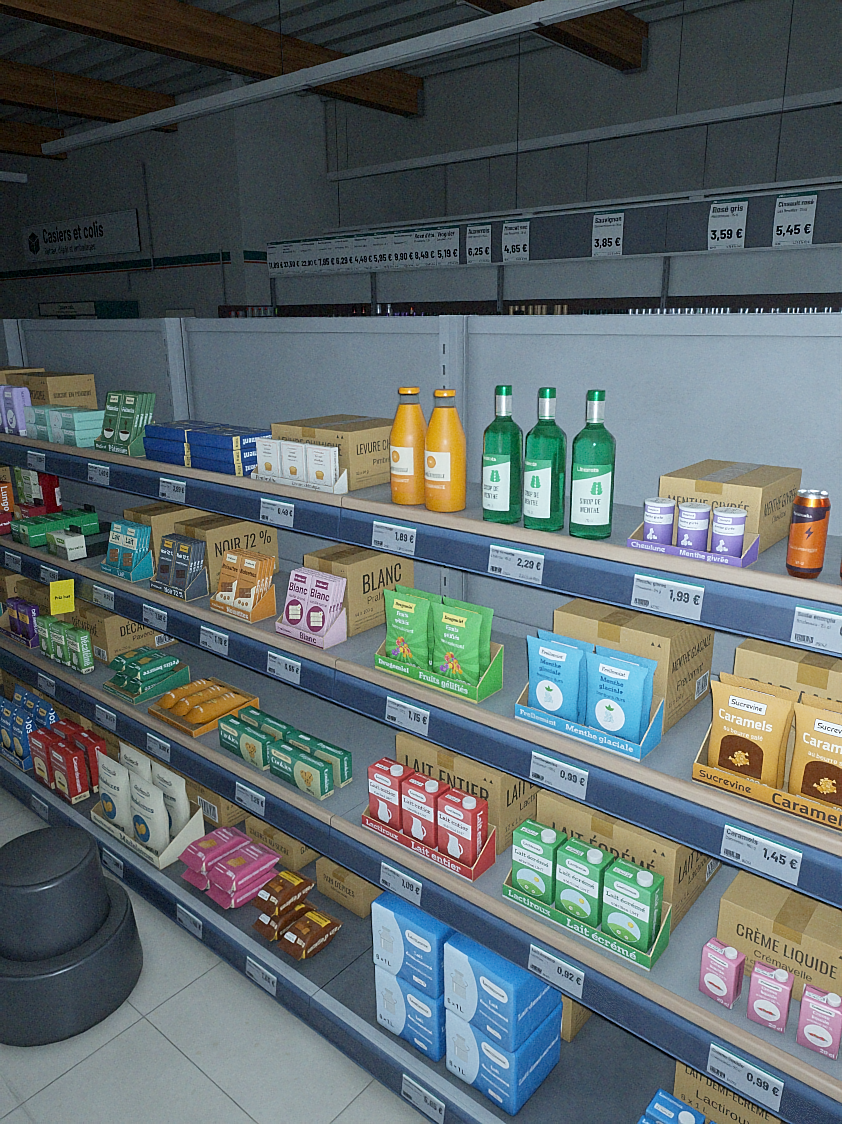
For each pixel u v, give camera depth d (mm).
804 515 1251
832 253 4510
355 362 2324
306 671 1975
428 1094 1807
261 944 2220
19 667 3011
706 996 1475
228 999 2230
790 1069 1328
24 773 3066
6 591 3341
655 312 4796
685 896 1653
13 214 10285
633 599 1399
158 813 2509
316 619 2024
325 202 8344
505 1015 1664
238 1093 1961
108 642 2873
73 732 2991
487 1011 1701
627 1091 1790
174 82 7609
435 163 6982
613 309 4955
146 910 2568
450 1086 1806
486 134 7048
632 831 1617
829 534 1610
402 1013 1899
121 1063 2043
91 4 5041
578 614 1650
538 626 2116
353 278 6796
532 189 8981
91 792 2939
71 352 3321
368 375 2303
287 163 7904
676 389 1743
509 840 1889
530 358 1955
